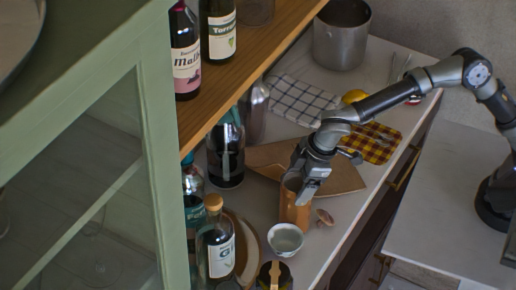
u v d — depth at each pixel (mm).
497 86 1687
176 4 1429
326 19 2317
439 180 2059
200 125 1534
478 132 2184
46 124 782
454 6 2344
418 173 2075
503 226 1925
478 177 2068
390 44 2365
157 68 931
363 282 2455
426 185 2046
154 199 1071
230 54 1644
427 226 1953
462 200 2013
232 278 1775
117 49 804
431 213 1982
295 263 1809
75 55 761
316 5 1811
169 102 991
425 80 1613
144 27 832
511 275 1854
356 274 2316
